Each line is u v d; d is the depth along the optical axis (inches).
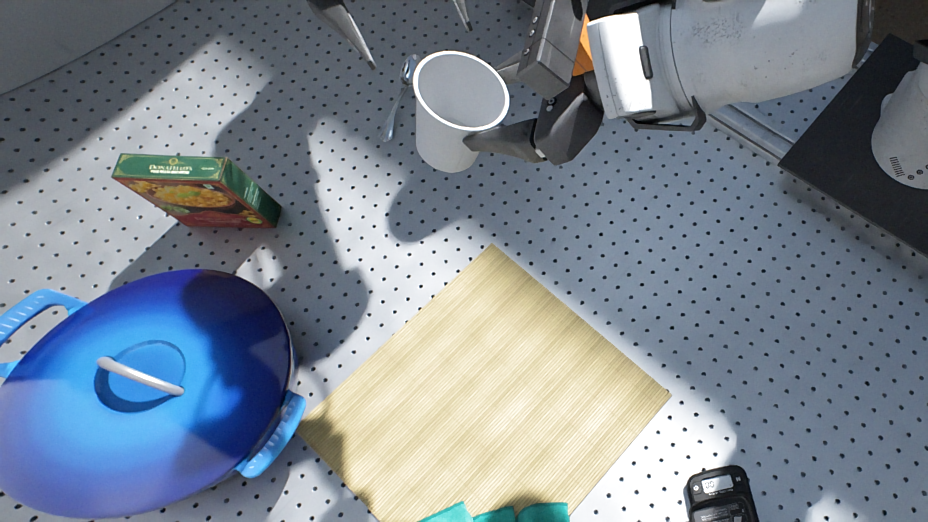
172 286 35.53
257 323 34.66
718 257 38.49
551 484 33.93
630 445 34.62
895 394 35.14
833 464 33.92
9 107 43.76
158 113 43.60
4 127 43.23
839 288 37.49
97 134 43.06
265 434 33.29
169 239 40.20
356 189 41.08
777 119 41.90
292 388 35.36
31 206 41.21
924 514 32.92
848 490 33.44
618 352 36.42
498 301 37.83
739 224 39.25
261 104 43.69
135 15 45.84
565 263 38.71
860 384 35.40
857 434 34.44
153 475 31.89
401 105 43.34
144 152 42.52
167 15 46.52
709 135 41.67
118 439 32.13
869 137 38.98
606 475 34.11
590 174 40.93
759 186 40.16
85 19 44.37
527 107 42.96
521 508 33.56
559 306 37.57
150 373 33.45
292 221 40.39
